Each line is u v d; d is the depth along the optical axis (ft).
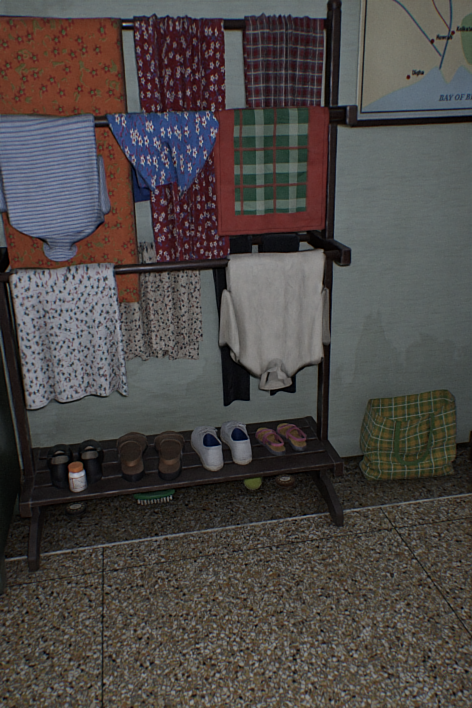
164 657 5.114
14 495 6.587
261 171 5.324
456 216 7.121
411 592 5.722
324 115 5.284
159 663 5.061
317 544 6.369
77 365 5.614
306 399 7.558
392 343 7.520
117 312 5.507
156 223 5.767
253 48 5.433
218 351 7.128
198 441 6.603
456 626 5.348
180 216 5.743
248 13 6.013
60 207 5.144
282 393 7.468
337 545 6.348
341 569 6.020
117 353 5.670
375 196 6.860
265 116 5.190
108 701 4.758
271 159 5.344
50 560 6.256
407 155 6.774
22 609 5.656
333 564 6.088
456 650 5.118
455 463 7.743
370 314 7.334
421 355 7.652
